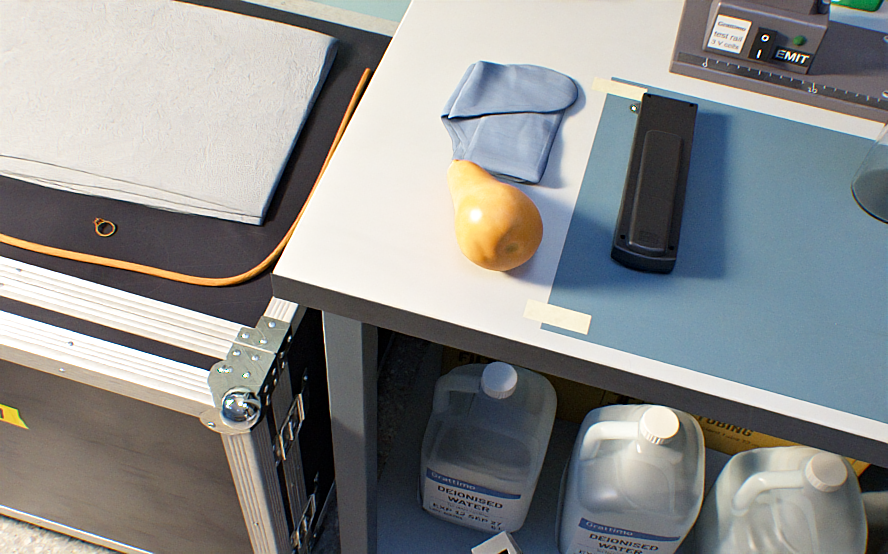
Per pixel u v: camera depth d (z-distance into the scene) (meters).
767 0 0.856
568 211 0.793
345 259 0.748
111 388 0.969
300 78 1.198
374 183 0.797
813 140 0.862
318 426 1.272
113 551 1.509
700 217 0.798
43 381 1.008
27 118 1.126
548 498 1.460
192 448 1.037
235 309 1.003
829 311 0.749
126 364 0.954
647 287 0.751
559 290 0.743
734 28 0.874
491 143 0.821
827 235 0.795
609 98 0.876
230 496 1.120
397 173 0.805
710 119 0.869
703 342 0.723
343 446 1.040
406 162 0.813
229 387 0.945
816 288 0.761
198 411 0.953
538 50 0.910
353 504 1.161
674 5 0.965
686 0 0.949
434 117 0.848
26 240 1.038
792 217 0.805
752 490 1.215
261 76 1.194
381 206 0.782
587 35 0.928
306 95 1.185
